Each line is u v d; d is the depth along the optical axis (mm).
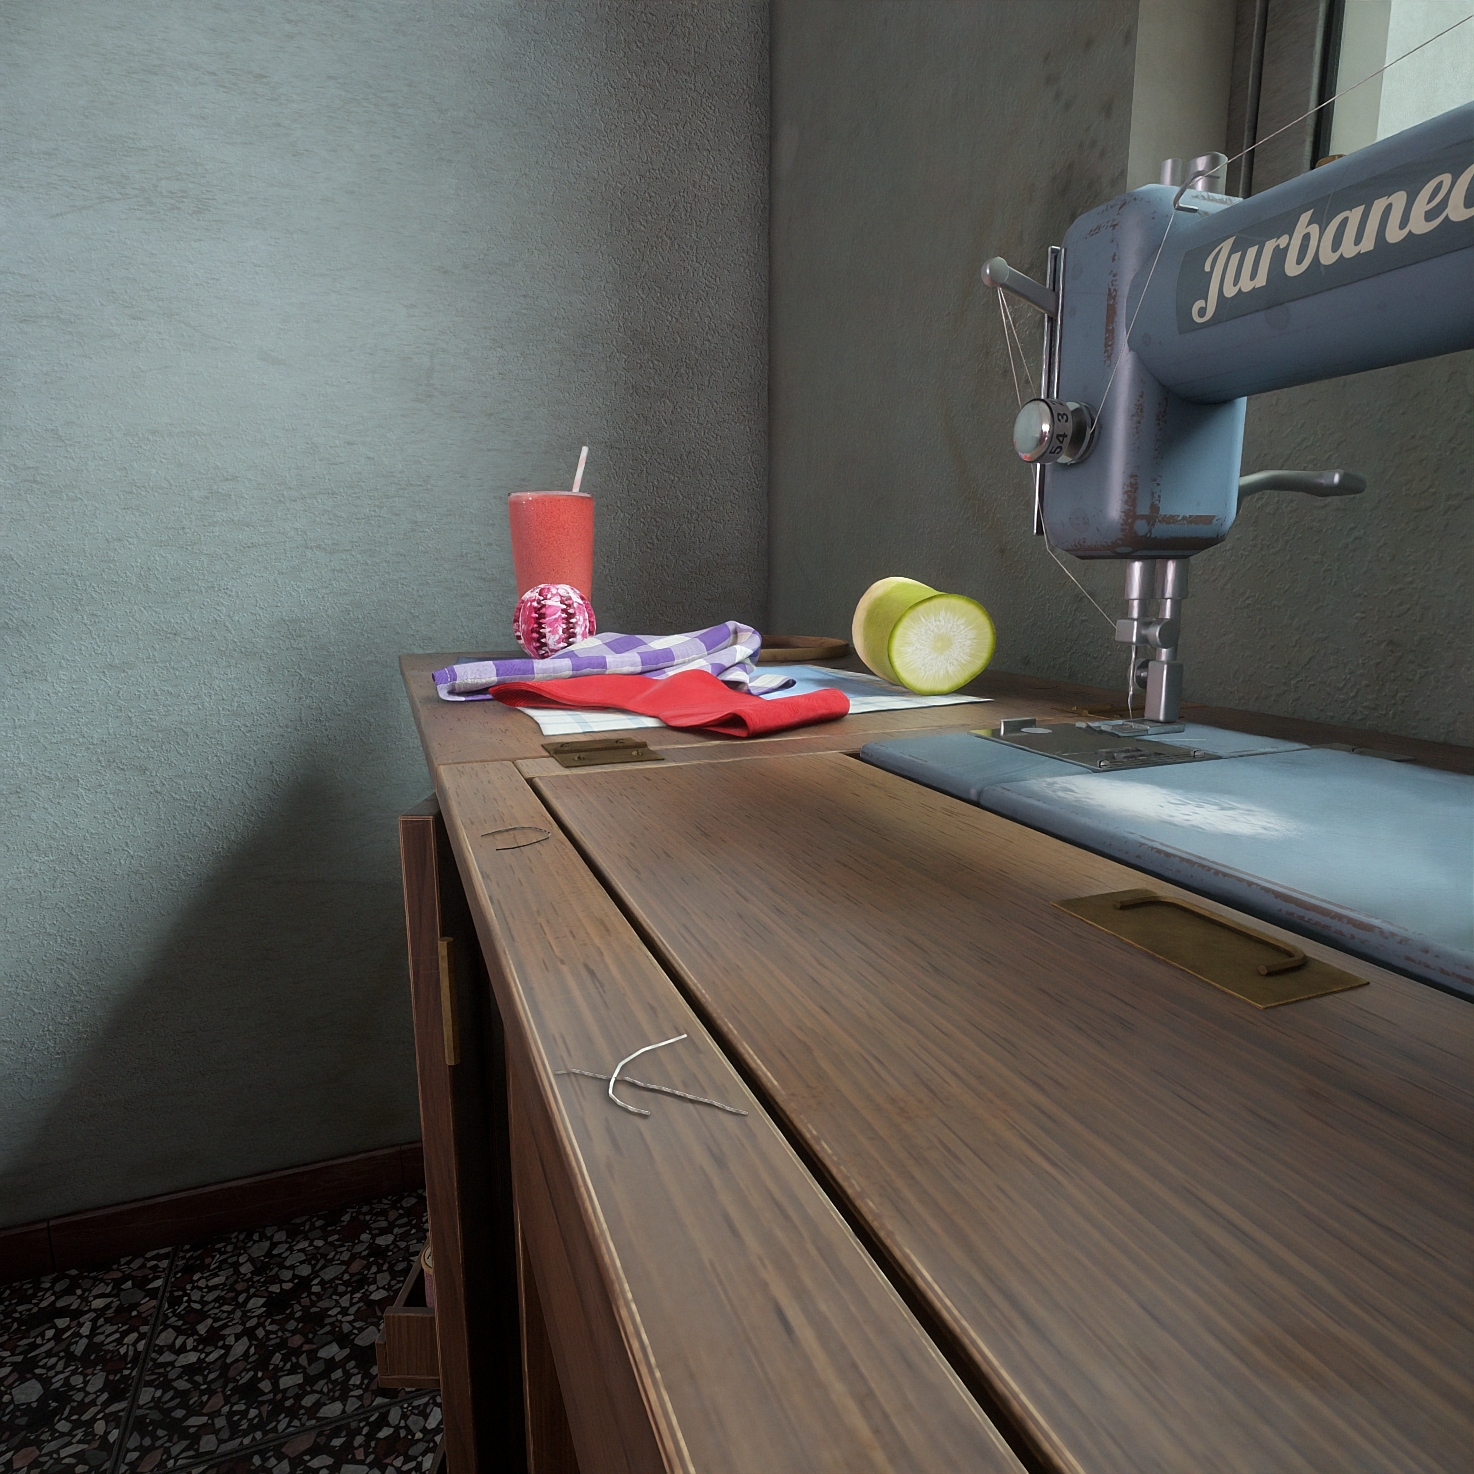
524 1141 378
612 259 1162
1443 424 481
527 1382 443
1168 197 320
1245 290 283
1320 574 549
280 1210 1208
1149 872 260
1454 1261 112
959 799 343
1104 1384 96
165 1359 1000
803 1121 142
